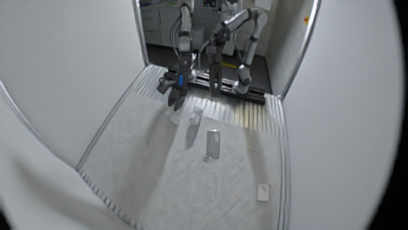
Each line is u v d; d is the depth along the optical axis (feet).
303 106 1.771
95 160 1.880
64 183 0.841
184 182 1.774
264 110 2.628
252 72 7.640
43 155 0.805
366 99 0.408
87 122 2.025
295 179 1.408
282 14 5.539
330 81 1.099
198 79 3.319
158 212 1.442
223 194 1.612
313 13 1.476
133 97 2.990
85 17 1.626
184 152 2.121
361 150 0.355
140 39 3.326
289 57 4.582
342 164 0.576
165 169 1.915
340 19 0.825
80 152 1.833
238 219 1.317
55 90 1.297
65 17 1.252
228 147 2.144
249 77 2.509
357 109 0.532
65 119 1.514
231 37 8.081
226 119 2.547
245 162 1.924
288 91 2.499
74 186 1.032
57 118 1.349
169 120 2.568
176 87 2.257
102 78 2.316
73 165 1.585
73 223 0.430
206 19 8.755
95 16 1.827
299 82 2.043
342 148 0.653
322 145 1.041
